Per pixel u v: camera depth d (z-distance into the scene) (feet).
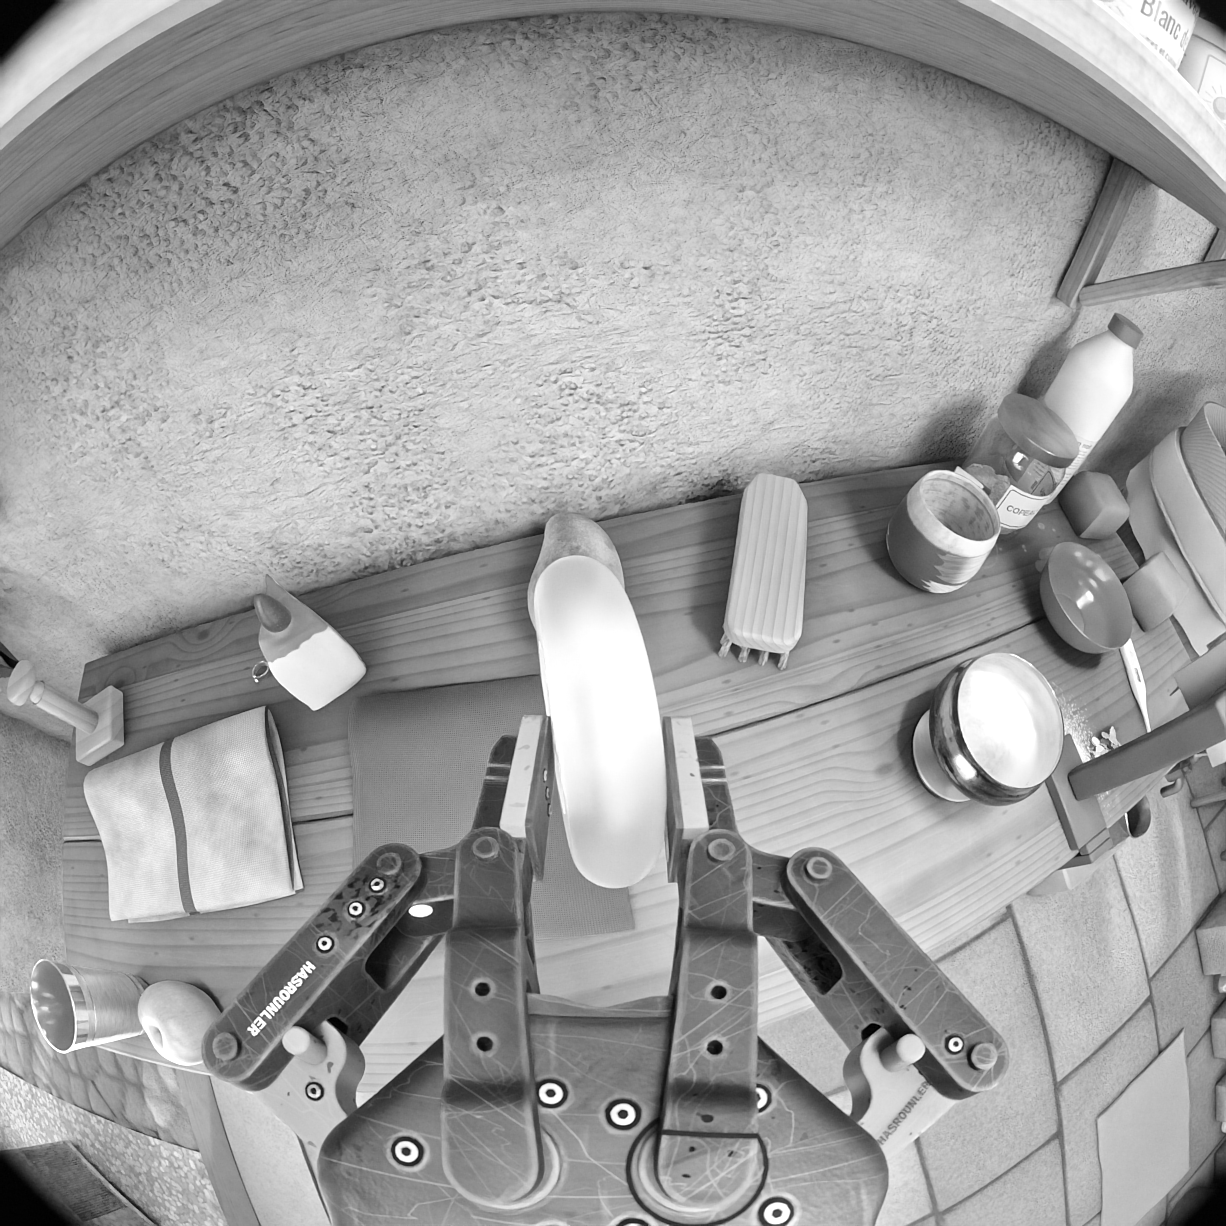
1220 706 0.592
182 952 0.877
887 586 1.444
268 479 1.143
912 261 1.006
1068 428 1.236
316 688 1.217
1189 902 2.653
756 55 0.560
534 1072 0.180
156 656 1.338
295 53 0.274
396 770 1.165
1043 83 0.249
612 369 1.232
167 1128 1.807
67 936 0.803
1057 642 1.332
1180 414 1.938
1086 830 0.991
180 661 1.330
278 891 0.951
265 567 1.388
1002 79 0.353
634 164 0.739
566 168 0.721
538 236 0.830
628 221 0.844
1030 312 1.179
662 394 1.331
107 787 0.944
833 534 1.542
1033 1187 1.548
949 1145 2.042
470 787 1.157
